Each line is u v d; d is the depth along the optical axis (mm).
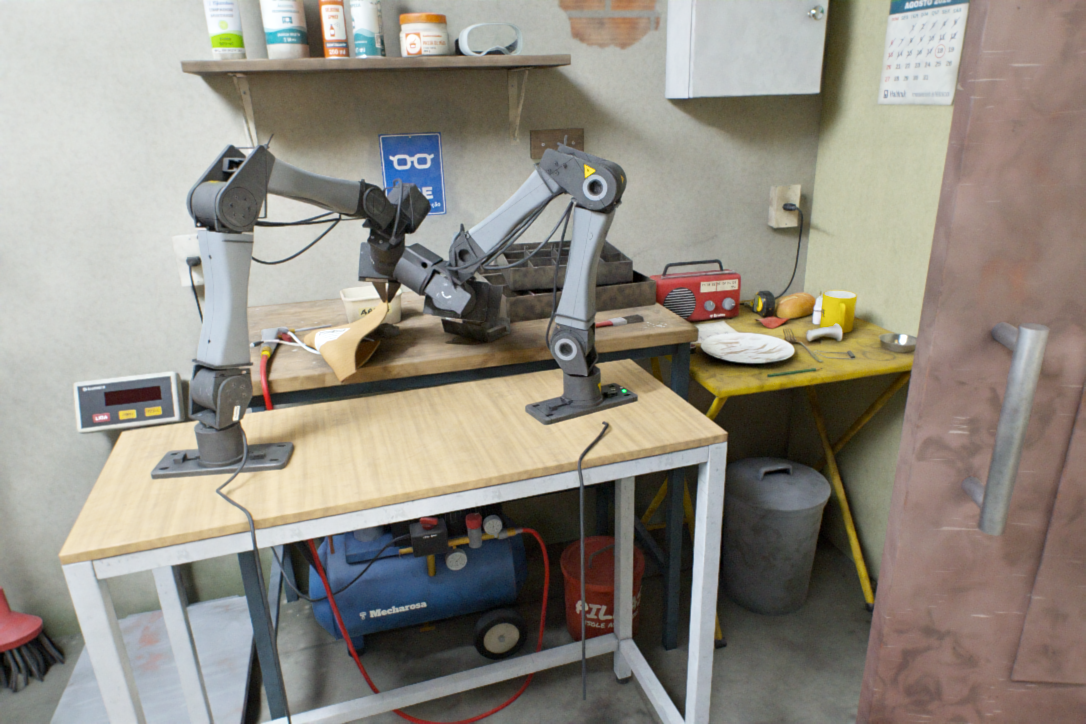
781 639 1839
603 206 1081
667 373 2171
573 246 1130
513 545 1773
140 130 1597
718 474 1156
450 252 1199
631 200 1960
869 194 1883
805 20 1770
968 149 615
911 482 727
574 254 1133
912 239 1759
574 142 1846
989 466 663
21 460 1756
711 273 1919
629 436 1133
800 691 1678
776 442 2370
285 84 1644
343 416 1237
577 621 1817
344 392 1370
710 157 1981
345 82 1676
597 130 1872
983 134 610
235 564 1996
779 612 1913
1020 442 637
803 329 1866
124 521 943
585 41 1791
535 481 1055
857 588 2017
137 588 1942
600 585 1735
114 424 1683
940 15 1597
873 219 1880
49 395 1725
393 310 1589
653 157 1937
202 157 1647
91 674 1689
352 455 1100
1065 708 800
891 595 775
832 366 1613
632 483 1529
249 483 1028
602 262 1698
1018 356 617
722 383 1538
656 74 1866
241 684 1646
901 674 809
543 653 1631
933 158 1668
